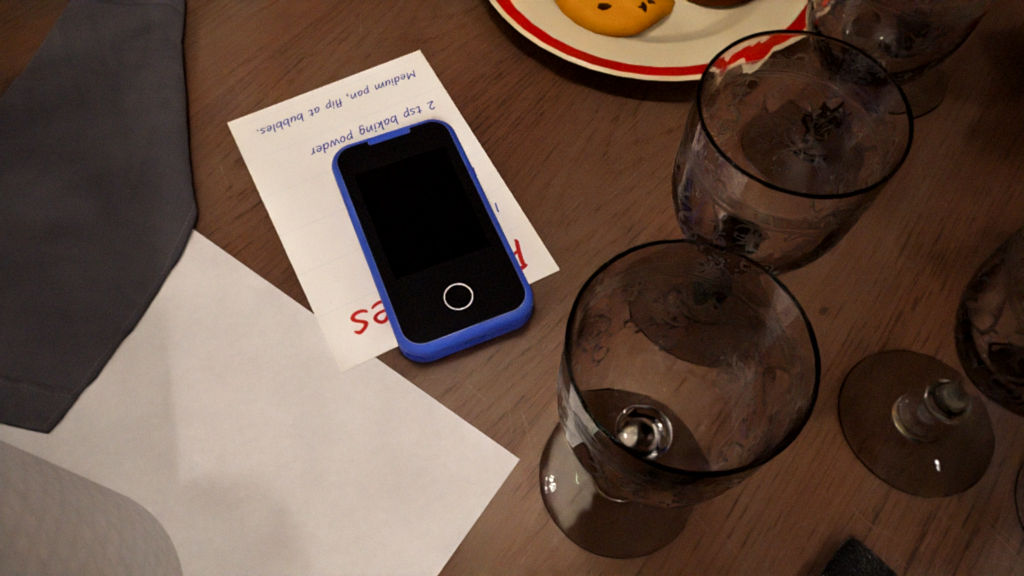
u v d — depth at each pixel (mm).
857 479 354
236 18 487
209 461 356
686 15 484
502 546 339
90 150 435
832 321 392
